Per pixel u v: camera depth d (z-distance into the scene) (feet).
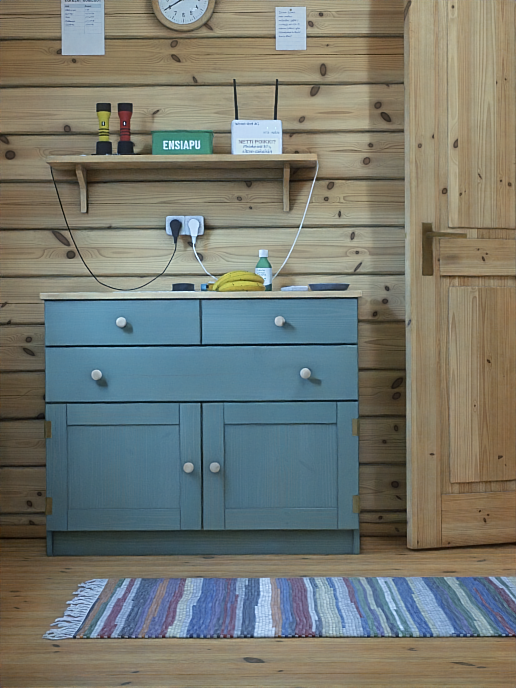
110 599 12.179
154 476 14.594
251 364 14.555
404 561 14.175
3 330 15.939
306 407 14.557
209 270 15.911
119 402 14.633
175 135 15.305
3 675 9.630
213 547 14.684
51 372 14.573
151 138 15.898
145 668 9.789
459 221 14.933
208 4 15.747
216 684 9.330
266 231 15.900
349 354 14.545
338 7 15.862
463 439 14.973
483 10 15.006
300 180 15.916
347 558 14.385
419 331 14.772
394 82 15.888
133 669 9.764
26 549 15.131
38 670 9.755
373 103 15.872
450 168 14.891
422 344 14.785
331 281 15.901
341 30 15.865
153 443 14.590
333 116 15.877
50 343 14.569
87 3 15.878
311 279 15.902
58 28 15.891
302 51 15.871
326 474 14.579
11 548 15.203
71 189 15.912
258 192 15.895
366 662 9.910
